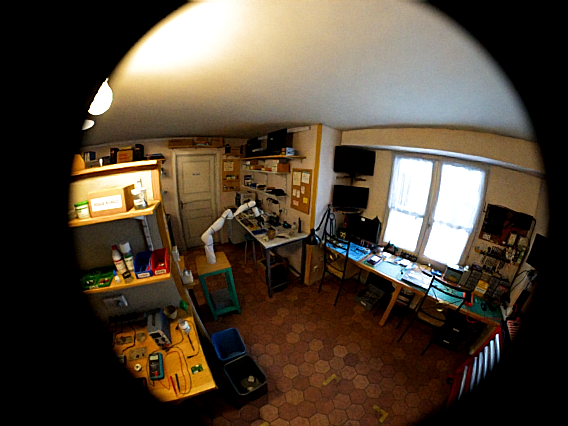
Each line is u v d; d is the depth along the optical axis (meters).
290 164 2.362
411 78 0.591
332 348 1.363
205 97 0.952
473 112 0.636
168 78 0.547
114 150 1.308
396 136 1.529
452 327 1.069
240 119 1.706
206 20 0.254
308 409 0.712
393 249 2.069
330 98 1.090
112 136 1.124
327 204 2.195
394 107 1.022
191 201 2.838
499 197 0.969
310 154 2.016
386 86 0.754
